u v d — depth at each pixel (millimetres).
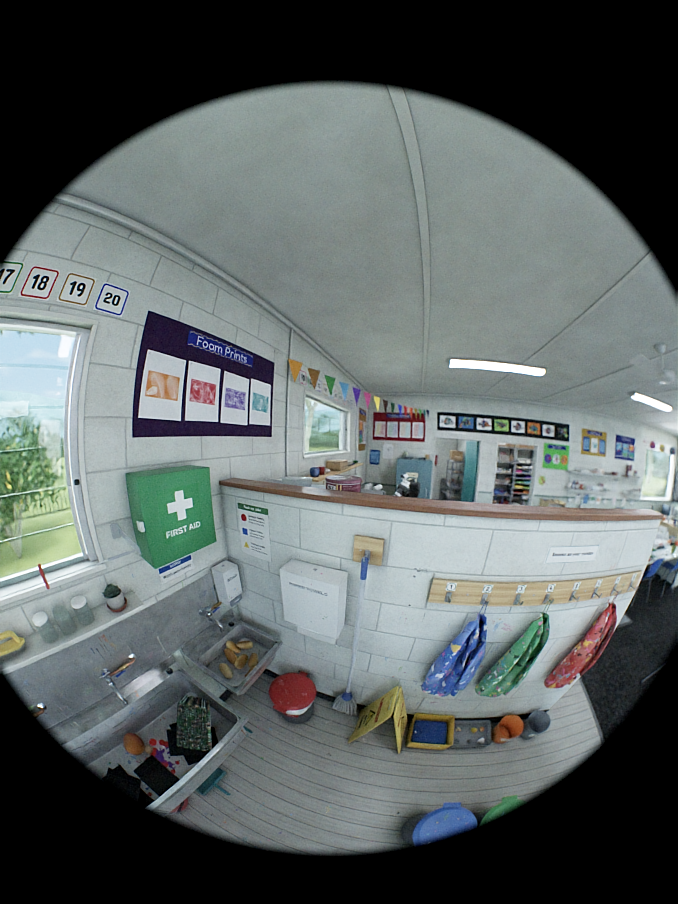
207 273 783
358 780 418
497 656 645
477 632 605
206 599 1001
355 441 3642
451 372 2514
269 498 1008
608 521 427
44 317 195
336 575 860
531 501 3217
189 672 772
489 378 2443
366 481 4494
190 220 430
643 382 697
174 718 463
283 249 749
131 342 561
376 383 3494
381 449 4307
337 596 793
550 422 2907
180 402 841
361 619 899
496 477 5921
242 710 899
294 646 1099
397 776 412
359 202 460
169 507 695
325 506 901
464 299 1018
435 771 385
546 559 566
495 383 2590
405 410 3023
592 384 1444
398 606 825
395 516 797
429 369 2536
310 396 2163
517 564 621
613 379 1064
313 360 2046
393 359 2343
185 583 886
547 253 383
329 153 227
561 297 600
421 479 3582
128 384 597
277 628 1126
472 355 1865
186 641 817
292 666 1148
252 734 715
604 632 309
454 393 3597
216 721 539
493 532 658
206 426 1012
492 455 3488
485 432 3496
